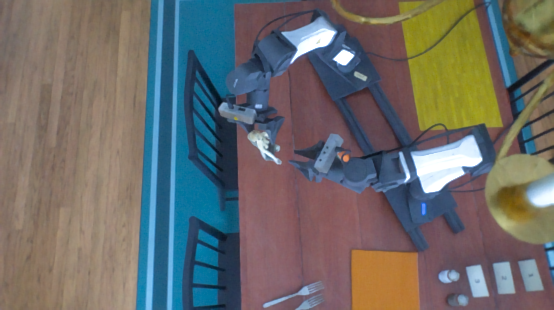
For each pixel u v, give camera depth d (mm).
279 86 1644
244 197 1504
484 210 1500
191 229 1334
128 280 2125
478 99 1635
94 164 2313
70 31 2575
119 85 2465
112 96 2443
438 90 1645
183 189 2269
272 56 1046
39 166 2306
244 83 1028
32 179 2283
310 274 1424
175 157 2325
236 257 1719
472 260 1445
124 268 2143
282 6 1760
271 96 1630
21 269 2136
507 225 408
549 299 1408
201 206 2241
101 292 2105
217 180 1702
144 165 2308
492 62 1688
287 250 1448
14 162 2311
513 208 419
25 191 2261
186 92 1483
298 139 1576
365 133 1586
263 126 1090
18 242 2177
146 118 2395
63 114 2404
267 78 1067
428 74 1667
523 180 428
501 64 2532
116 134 2369
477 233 1474
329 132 1586
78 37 2563
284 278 1419
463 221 1486
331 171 1085
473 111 1619
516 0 592
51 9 2624
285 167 1541
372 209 1496
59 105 2421
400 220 1448
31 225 2205
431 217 1443
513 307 1399
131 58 2522
